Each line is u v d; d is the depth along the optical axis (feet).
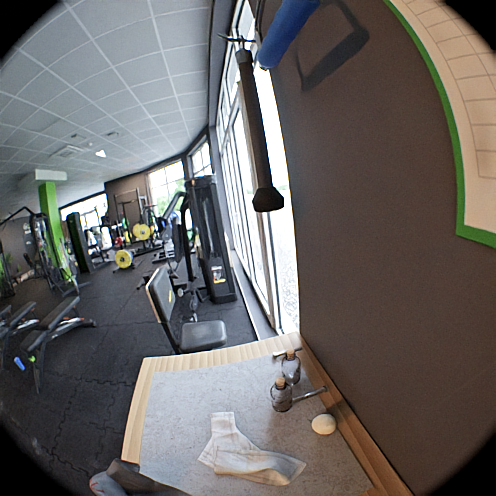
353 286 0.816
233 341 5.522
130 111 7.724
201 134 14.535
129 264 13.959
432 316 0.384
